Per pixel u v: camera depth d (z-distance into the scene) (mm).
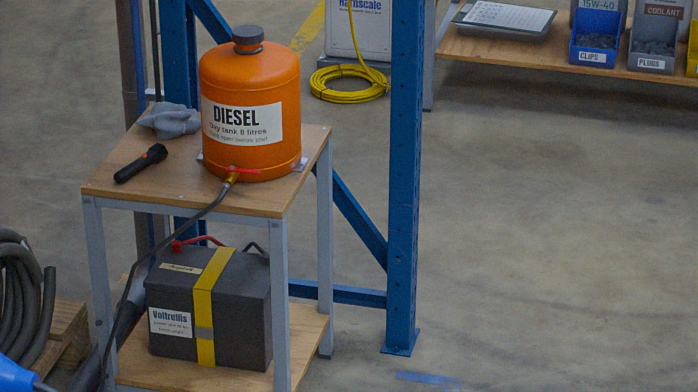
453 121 4569
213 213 2849
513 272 3786
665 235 3951
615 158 4350
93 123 4566
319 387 3351
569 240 3928
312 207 4088
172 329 3167
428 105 4612
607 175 4255
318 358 3452
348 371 3406
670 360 3437
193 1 3162
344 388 3348
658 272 3784
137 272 3605
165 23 3153
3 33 5233
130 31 3244
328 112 4626
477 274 3778
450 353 3468
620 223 4008
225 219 2849
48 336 3303
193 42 3250
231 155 2876
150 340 3202
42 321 3231
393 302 3406
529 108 4654
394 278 3368
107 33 5217
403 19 3004
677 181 4224
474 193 4158
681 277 3762
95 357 3347
